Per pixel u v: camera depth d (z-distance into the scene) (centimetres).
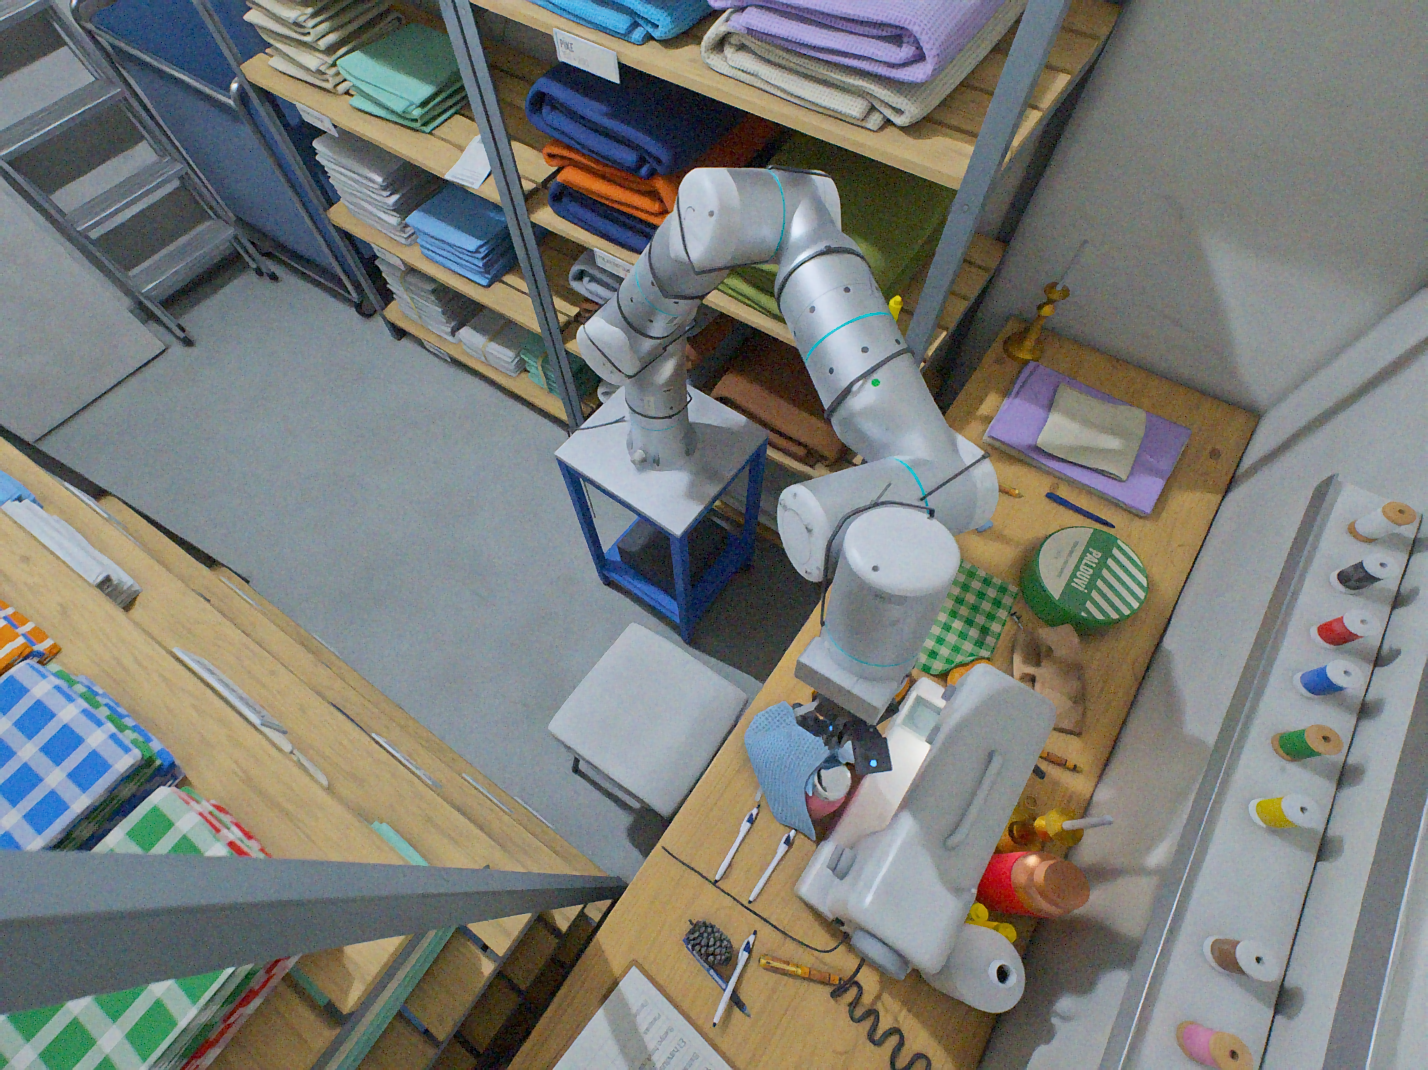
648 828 177.7
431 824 92.5
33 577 65.7
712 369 174.0
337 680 143.9
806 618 202.1
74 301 228.4
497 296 192.8
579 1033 94.6
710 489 140.9
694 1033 93.9
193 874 29.1
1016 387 139.1
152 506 227.4
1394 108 96.1
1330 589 71.4
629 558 188.5
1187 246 121.9
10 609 63.9
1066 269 128.1
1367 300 113.8
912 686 111.1
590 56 105.7
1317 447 107.2
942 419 66.3
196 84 193.6
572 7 104.4
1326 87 98.1
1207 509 128.0
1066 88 97.5
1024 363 144.9
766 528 202.3
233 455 235.7
